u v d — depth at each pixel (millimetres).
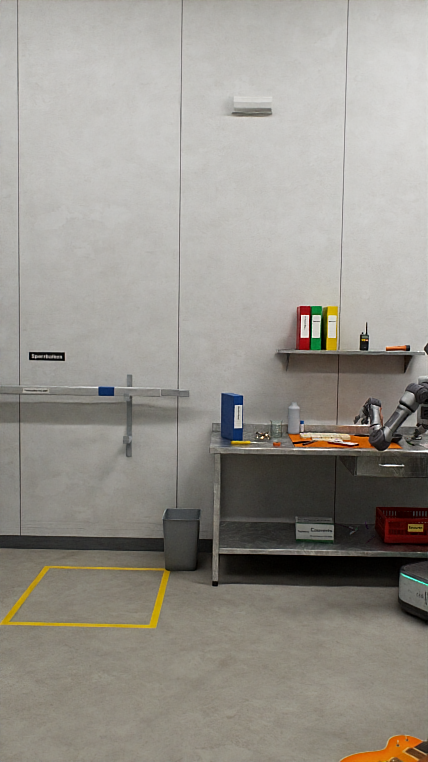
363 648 3630
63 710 3001
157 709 3020
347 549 4466
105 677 3290
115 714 2976
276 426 5049
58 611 4046
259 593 4368
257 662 3460
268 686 3228
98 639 3690
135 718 2947
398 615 4060
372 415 4029
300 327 4797
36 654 3511
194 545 4727
